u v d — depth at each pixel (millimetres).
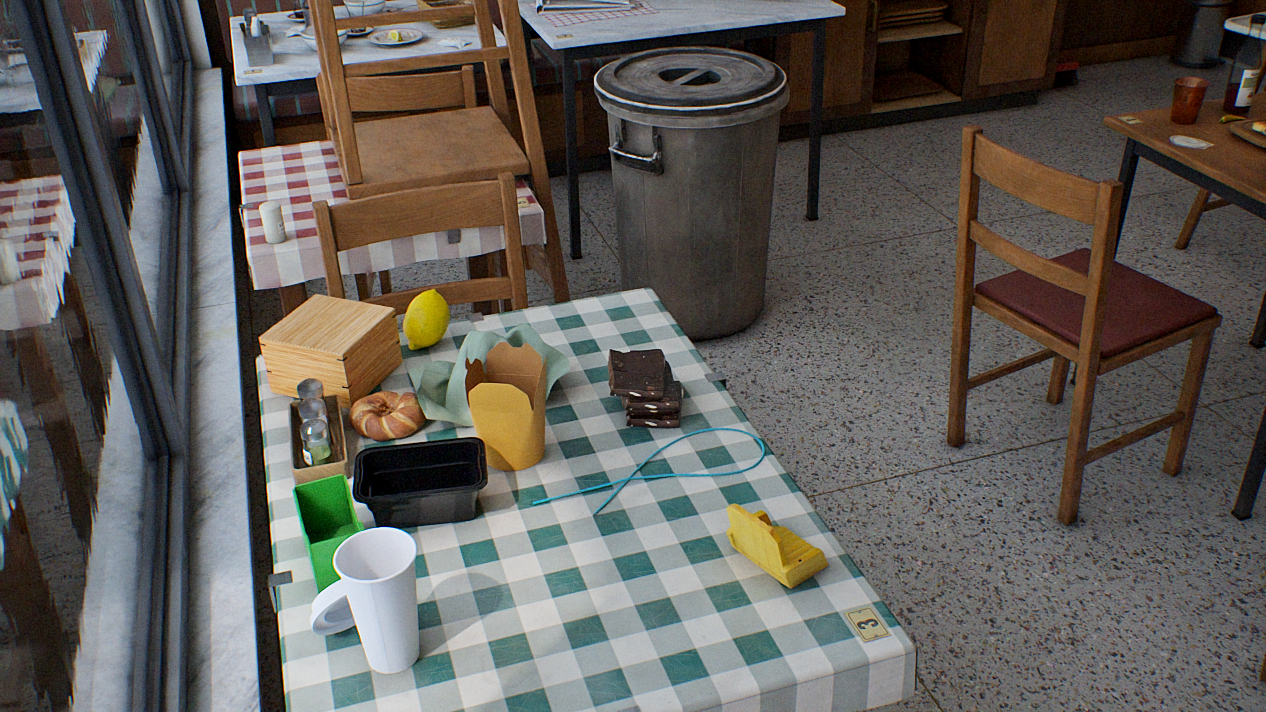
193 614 1743
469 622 1369
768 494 1564
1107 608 2418
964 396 2841
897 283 3689
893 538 2627
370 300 2308
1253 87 2738
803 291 3658
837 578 1418
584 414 1742
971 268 2637
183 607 1702
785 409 3088
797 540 1471
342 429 1667
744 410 3089
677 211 3150
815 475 2836
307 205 2449
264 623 2444
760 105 3029
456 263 3893
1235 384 3136
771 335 3426
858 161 4584
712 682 1279
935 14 4815
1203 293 3580
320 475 1598
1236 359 3245
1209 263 3752
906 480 2810
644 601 1392
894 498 2751
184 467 1989
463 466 1585
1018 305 2603
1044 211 4131
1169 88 5242
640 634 1345
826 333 3428
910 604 2443
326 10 2216
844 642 1326
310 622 1313
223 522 1930
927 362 3274
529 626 1361
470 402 1564
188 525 1907
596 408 1755
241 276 3850
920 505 2726
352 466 1643
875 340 3386
